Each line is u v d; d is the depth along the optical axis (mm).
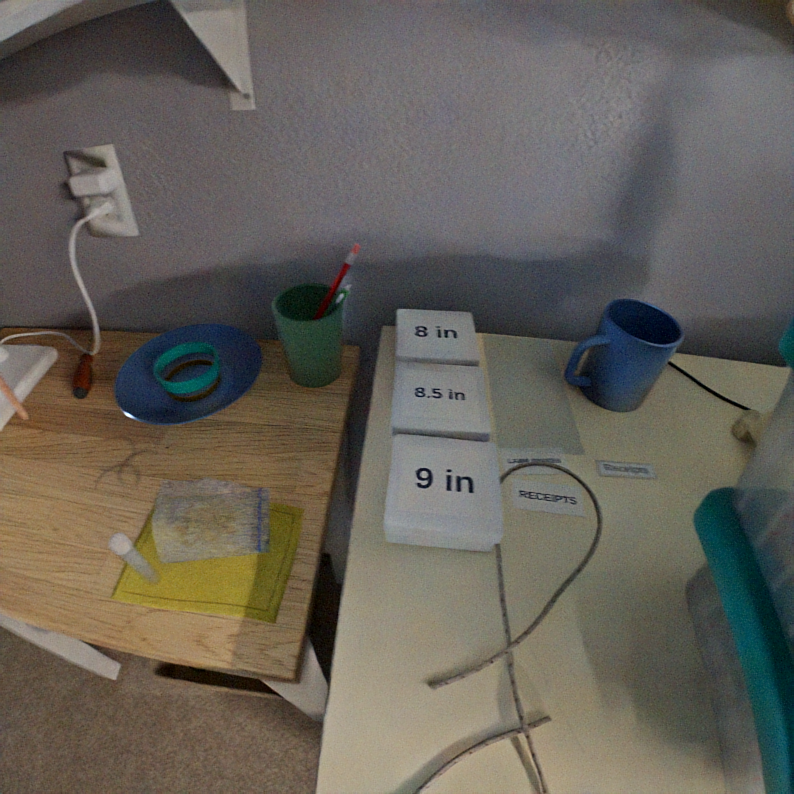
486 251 487
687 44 303
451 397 409
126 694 833
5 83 347
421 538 331
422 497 333
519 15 315
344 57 355
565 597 314
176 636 320
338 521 802
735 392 481
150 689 847
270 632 327
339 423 482
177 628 324
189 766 749
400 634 294
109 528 381
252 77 370
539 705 262
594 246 468
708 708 252
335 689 268
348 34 340
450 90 370
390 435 420
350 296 548
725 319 512
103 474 423
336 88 376
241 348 540
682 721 248
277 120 400
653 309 429
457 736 249
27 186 452
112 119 398
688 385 486
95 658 783
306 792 735
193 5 259
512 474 391
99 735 763
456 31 331
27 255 527
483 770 235
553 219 451
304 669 451
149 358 524
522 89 362
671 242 451
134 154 428
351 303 556
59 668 849
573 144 392
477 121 388
